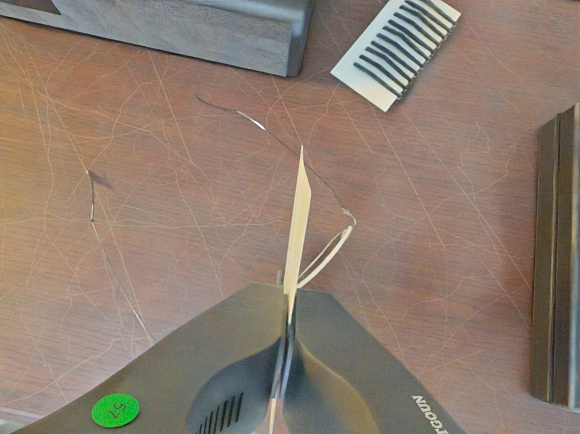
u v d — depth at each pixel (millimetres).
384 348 89
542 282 287
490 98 328
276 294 102
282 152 312
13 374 273
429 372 286
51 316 281
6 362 275
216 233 298
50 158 302
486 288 299
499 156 319
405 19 329
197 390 70
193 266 292
